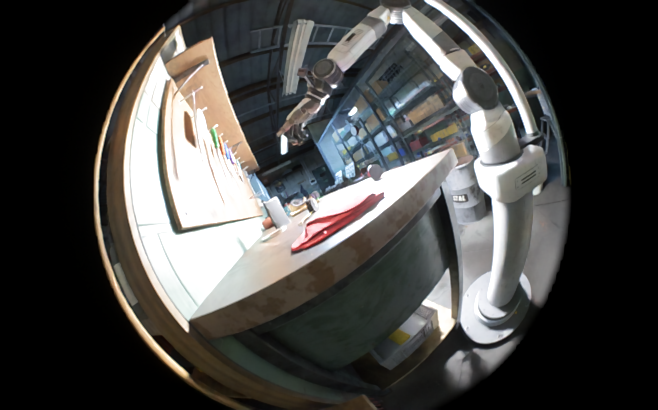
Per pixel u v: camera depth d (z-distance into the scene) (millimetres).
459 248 290
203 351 51
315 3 807
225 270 251
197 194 257
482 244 669
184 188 204
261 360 120
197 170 295
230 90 2094
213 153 496
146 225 79
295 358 139
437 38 150
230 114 538
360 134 2574
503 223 208
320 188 7020
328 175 7433
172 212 152
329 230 189
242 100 2611
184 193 199
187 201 202
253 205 978
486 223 785
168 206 148
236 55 1308
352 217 199
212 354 56
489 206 896
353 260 150
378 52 1221
